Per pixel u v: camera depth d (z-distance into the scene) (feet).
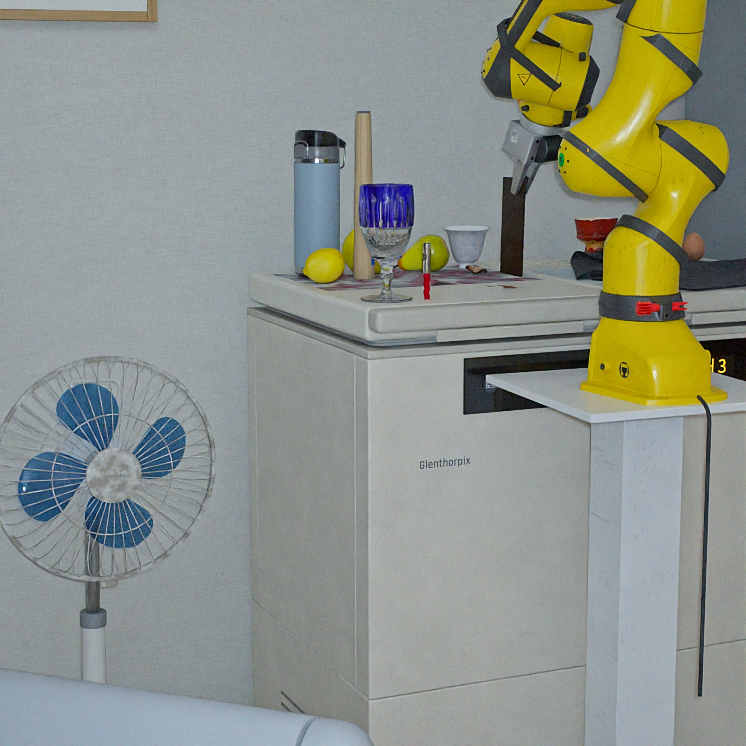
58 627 9.735
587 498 8.559
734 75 10.185
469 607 8.376
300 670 9.172
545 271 9.548
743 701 9.197
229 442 9.984
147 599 9.933
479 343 8.173
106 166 9.407
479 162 10.363
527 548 8.460
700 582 8.943
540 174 10.552
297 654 9.200
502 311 8.066
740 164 10.192
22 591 9.610
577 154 7.337
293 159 9.858
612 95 7.345
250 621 10.233
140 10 9.279
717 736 9.163
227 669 10.223
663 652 7.844
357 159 9.021
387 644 8.218
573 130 7.408
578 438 8.478
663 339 7.387
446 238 10.355
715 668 9.080
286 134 9.814
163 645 10.024
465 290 8.628
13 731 3.712
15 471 9.479
